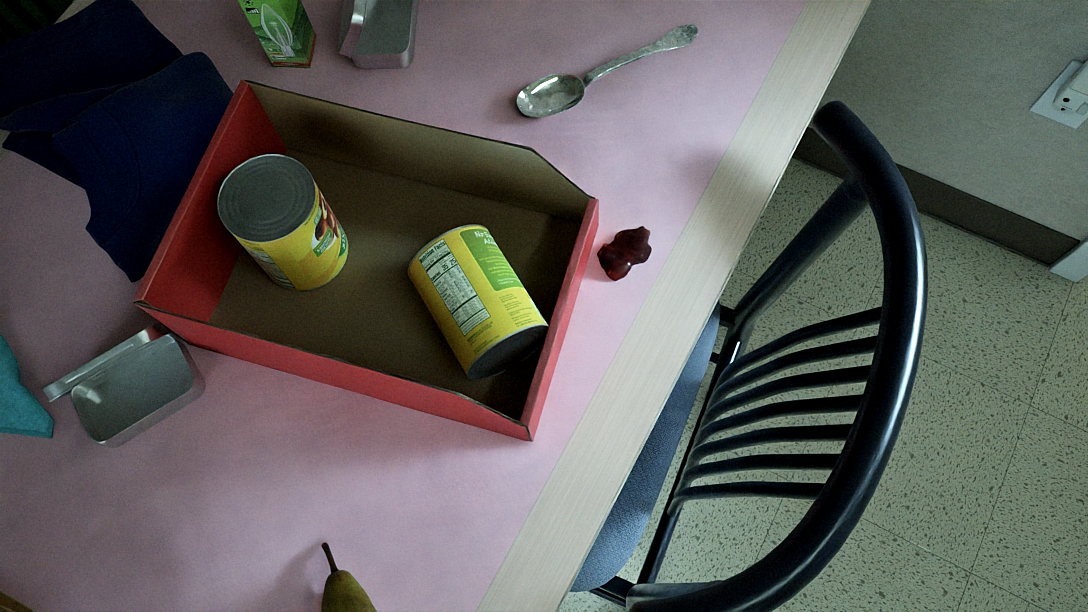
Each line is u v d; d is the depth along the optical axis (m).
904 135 1.406
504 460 0.682
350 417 0.698
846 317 0.727
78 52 0.823
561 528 0.664
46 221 0.768
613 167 0.773
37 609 0.651
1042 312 1.480
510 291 0.658
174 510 0.675
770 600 0.580
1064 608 1.313
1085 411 1.418
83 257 0.754
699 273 0.736
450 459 0.684
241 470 0.685
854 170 0.707
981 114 1.284
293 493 0.677
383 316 0.725
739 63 0.809
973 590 1.325
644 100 0.797
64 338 0.728
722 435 1.419
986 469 1.389
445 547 0.660
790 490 0.677
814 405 0.710
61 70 0.816
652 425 0.690
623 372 0.706
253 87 0.694
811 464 0.674
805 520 0.605
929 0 1.152
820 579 1.336
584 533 0.662
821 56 0.810
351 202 0.764
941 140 1.374
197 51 0.828
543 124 0.790
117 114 0.763
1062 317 1.476
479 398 0.698
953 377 1.444
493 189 0.741
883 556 1.346
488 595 0.648
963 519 1.362
